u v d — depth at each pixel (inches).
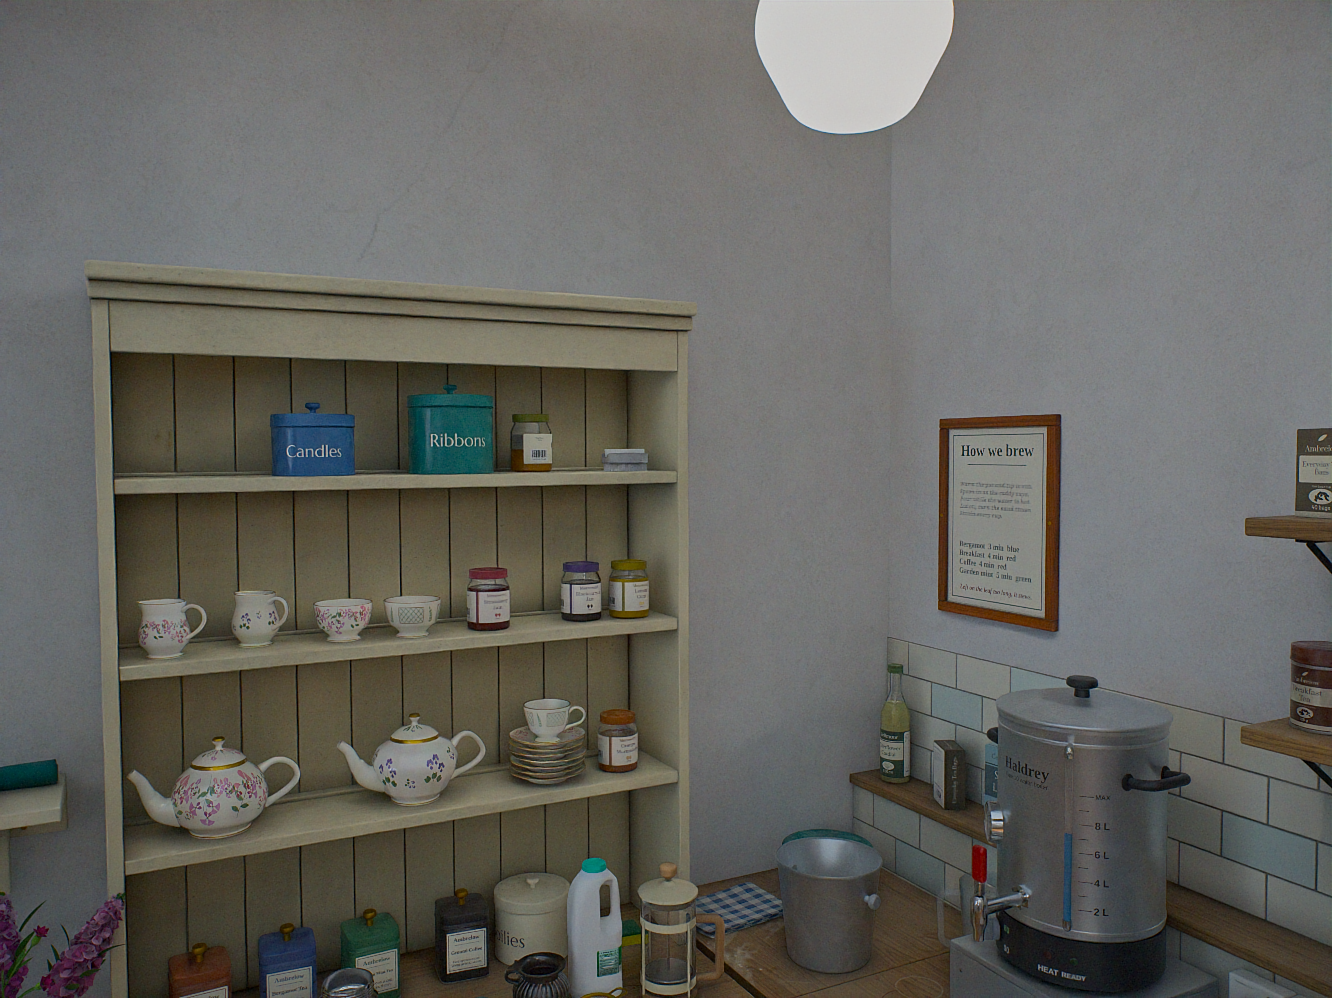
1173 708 71.12
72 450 66.66
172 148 68.63
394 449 75.46
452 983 72.79
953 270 89.14
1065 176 78.48
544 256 80.75
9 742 65.68
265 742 72.16
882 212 95.57
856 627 96.02
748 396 89.73
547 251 80.85
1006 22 83.23
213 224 69.93
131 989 68.90
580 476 73.32
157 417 68.31
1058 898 61.72
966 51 87.17
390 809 69.72
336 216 73.55
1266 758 65.43
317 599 73.39
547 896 75.94
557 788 73.91
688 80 85.91
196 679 69.99
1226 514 67.76
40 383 65.71
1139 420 73.33
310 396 72.66
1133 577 74.08
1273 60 64.31
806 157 91.53
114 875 60.66
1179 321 70.40
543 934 75.11
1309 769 63.08
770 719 92.04
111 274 58.38
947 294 89.85
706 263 87.34
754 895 86.44
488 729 79.53
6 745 65.62
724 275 88.18
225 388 70.13
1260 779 65.79
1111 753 60.43
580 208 81.97
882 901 85.83
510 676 80.18
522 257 79.94
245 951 72.11
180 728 69.66
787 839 89.51
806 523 93.01
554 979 67.16
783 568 92.06
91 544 67.35
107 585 59.92
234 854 63.77
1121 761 60.45
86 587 67.31
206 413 69.65
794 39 45.11
